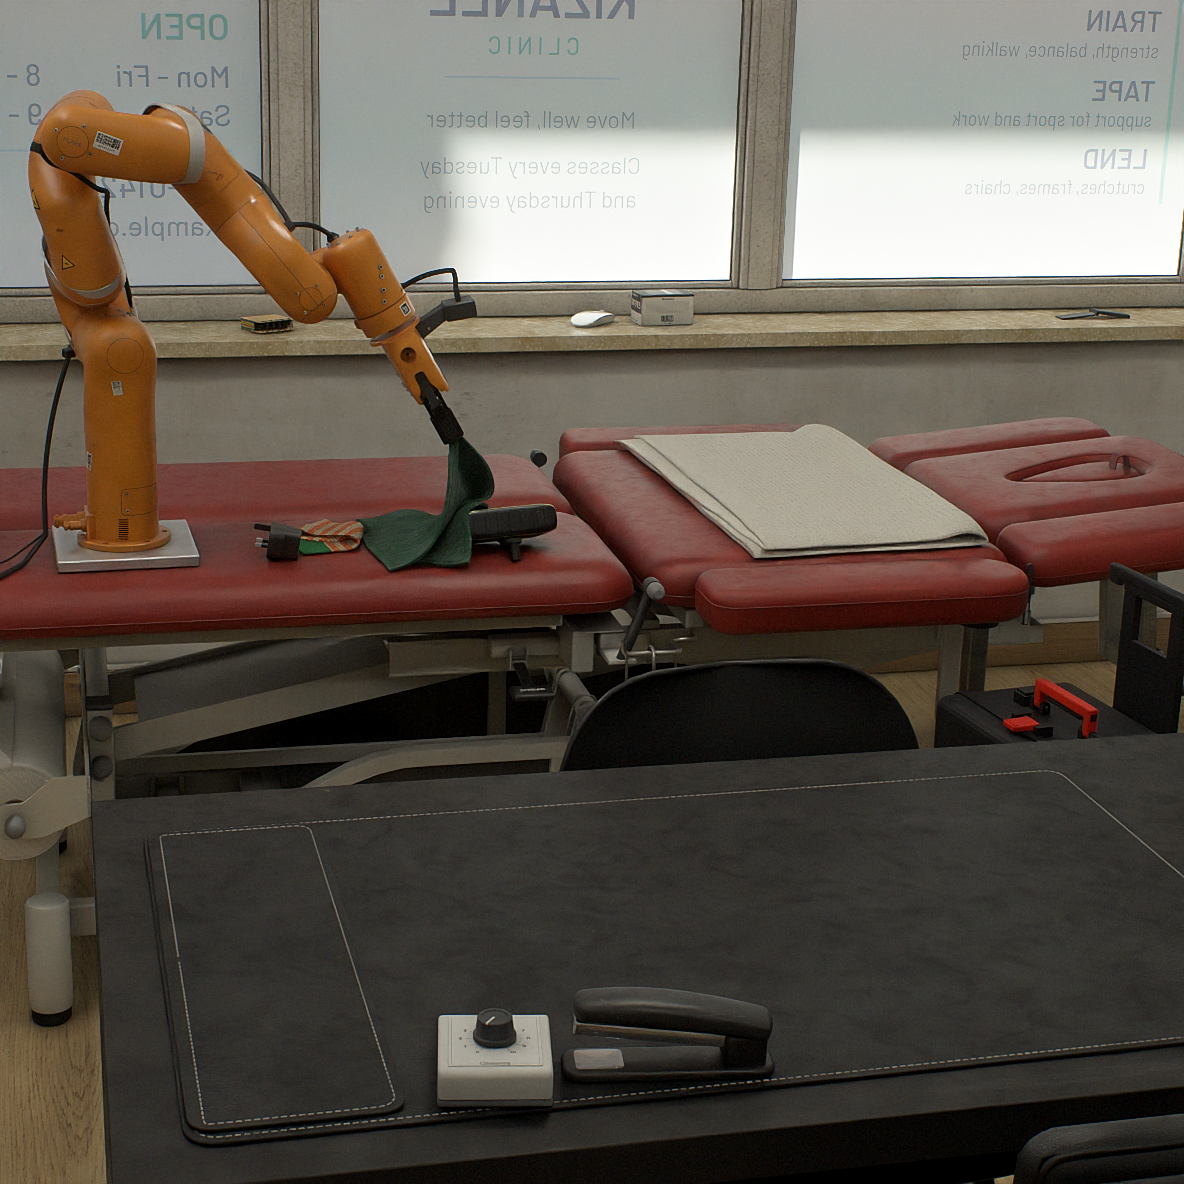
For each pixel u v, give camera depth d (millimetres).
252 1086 1505
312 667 3299
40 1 4032
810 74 4407
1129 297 4684
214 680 3316
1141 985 1691
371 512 3316
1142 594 2832
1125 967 1720
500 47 4249
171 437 4126
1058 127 4561
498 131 4296
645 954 1718
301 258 2846
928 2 4419
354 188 4264
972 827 1976
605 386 4294
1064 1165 1205
